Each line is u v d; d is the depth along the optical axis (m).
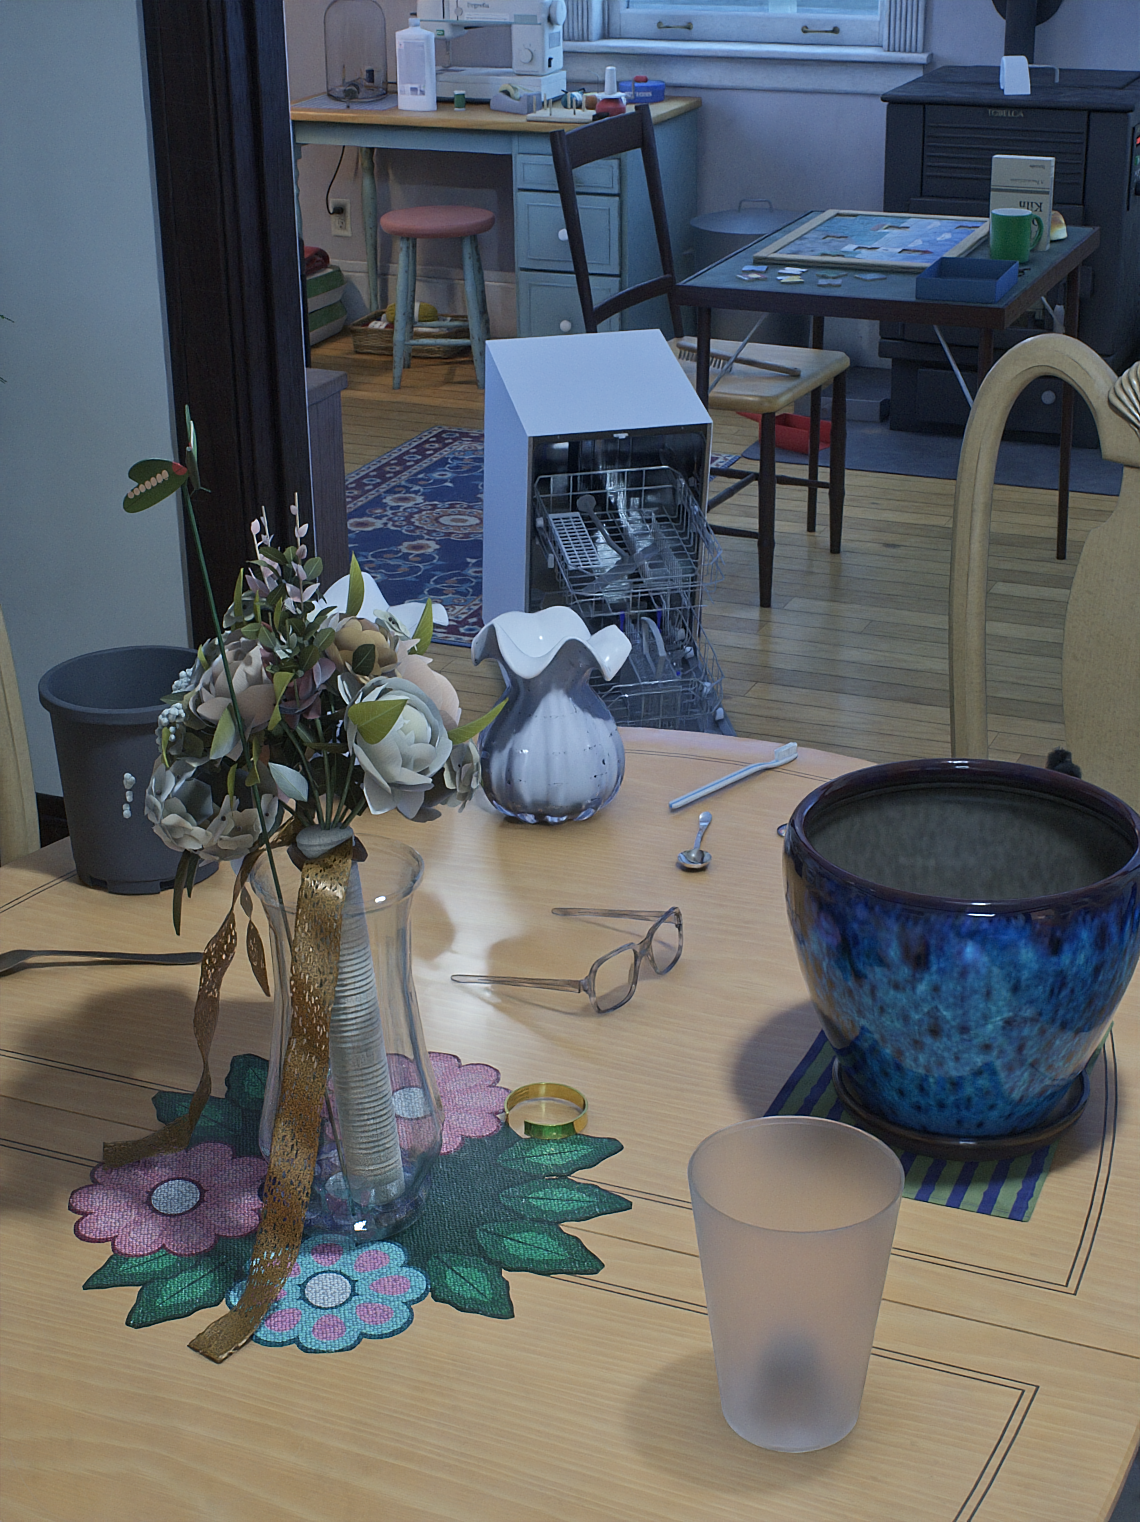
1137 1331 1.538
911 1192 1.687
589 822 2.269
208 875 2.170
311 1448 1.447
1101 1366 1.506
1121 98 5.845
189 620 3.533
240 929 2.078
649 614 4.642
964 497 2.808
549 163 6.521
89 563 3.568
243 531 3.421
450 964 2.013
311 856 1.590
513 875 2.167
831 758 2.400
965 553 2.818
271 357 3.382
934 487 5.871
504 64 7.092
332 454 3.988
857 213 5.204
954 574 2.833
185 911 2.112
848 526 5.598
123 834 2.115
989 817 1.829
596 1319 1.560
